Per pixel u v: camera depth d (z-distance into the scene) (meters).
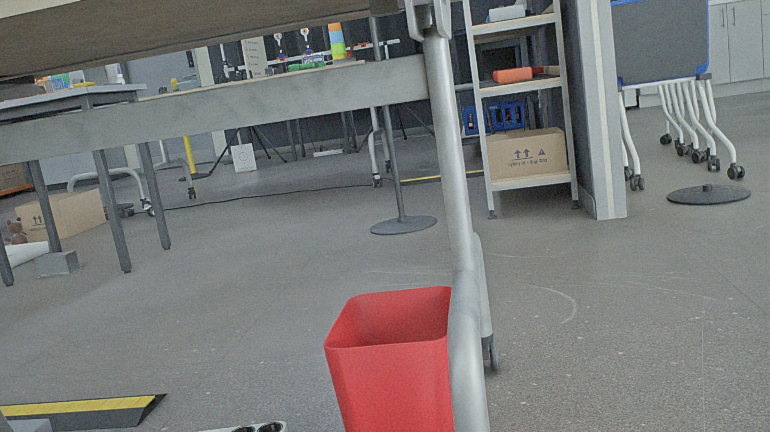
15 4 0.601
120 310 2.022
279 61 5.878
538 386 1.141
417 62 0.838
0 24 0.633
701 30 2.637
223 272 2.294
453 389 0.670
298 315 1.717
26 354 1.740
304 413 1.179
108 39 0.877
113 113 0.918
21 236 3.442
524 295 1.600
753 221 1.899
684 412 0.986
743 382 1.042
